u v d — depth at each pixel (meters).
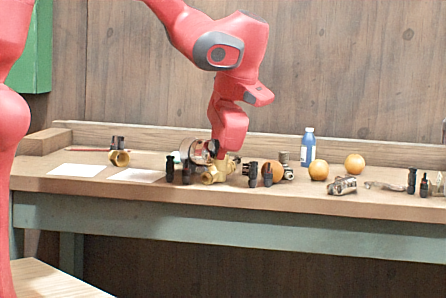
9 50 1.377
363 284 2.313
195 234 1.810
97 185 1.810
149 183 1.810
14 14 1.366
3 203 1.409
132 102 2.341
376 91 2.236
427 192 1.792
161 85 2.322
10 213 1.860
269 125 2.292
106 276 2.424
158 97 2.327
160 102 2.329
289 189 1.819
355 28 2.221
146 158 2.139
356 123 2.255
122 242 2.402
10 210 1.859
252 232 1.791
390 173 2.090
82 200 1.838
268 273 2.350
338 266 2.317
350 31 2.224
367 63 2.229
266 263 2.346
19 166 1.938
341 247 1.766
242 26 1.701
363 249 1.760
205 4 2.272
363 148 2.187
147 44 2.312
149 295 2.412
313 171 1.923
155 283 2.404
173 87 2.317
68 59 2.351
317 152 2.207
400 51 2.212
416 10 2.192
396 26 2.205
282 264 2.340
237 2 2.259
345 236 1.762
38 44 2.248
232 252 2.357
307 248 1.777
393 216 1.724
